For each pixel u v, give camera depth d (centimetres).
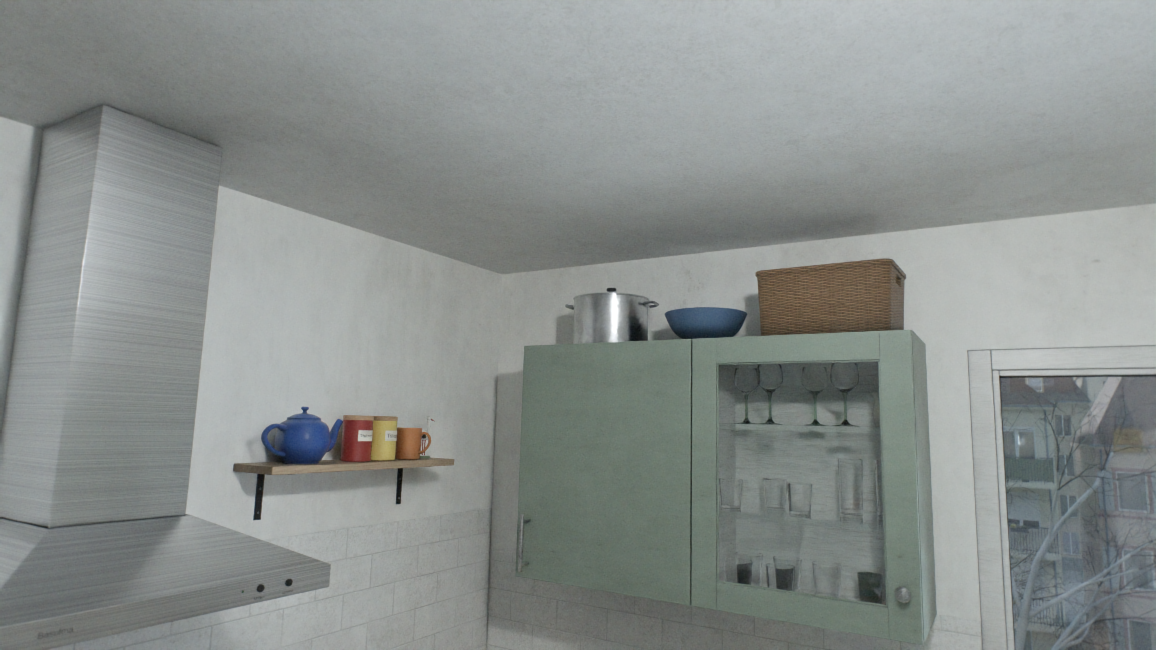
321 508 200.7
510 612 254.8
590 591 239.1
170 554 127.0
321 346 203.5
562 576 208.4
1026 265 186.0
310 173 168.4
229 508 177.2
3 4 101.3
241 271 183.2
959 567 184.8
